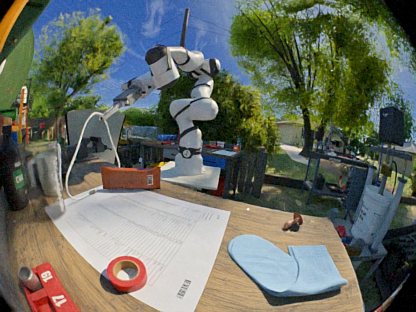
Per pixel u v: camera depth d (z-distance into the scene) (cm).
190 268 19.0
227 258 21.5
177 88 472.6
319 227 27.4
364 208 51.8
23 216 15.7
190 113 70.4
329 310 6.2
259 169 213.4
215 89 400.8
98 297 10.0
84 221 24.4
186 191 48.3
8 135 14.1
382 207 36.4
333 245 19.8
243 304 12.3
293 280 14.2
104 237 22.0
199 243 25.1
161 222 30.5
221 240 26.3
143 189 45.9
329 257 16.6
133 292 12.8
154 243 23.7
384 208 34.9
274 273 16.7
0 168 11.7
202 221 32.5
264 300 12.4
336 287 9.2
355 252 38.3
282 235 26.9
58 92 560.8
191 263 20.1
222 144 211.8
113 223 26.8
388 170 36.4
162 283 15.5
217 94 394.0
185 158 74.0
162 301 12.5
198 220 32.8
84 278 11.9
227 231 29.2
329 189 186.6
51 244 14.5
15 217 13.5
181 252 22.4
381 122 43.7
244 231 29.2
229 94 395.1
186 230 28.8
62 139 484.7
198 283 16.2
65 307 5.0
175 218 32.7
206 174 78.7
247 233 28.5
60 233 18.2
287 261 18.8
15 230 10.7
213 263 20.3
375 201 42.7
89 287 10.9
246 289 14.8
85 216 26.2
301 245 22.6
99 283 12.3
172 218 32.6
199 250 23.3
